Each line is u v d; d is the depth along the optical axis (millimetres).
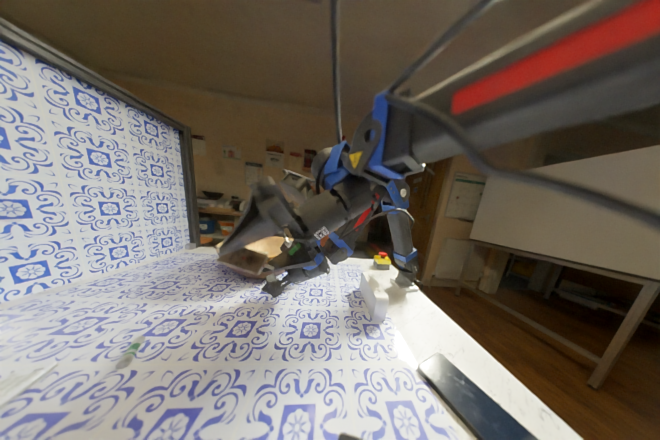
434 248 2076
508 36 1179
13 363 216
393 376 256
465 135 99
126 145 479
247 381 226
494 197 1608
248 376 232
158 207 586
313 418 195
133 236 517
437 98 121
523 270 2735
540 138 1741
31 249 339
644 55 67
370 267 750
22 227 327
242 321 334
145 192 540
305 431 183
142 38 1524
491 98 101
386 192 416
